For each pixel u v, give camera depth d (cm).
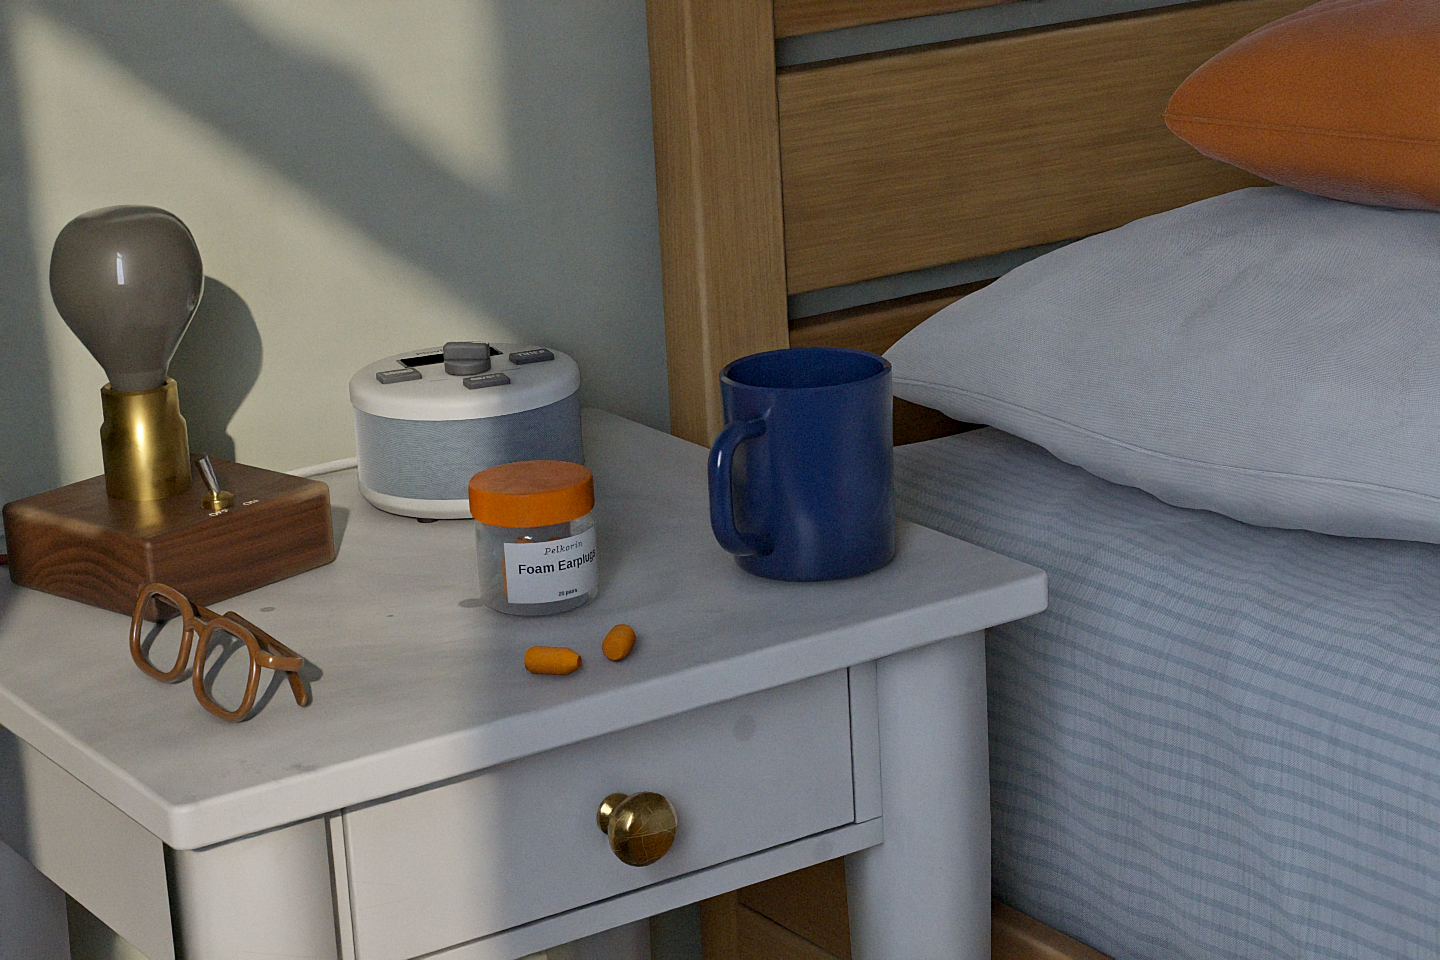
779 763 149.7
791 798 150.5
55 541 154.5
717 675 141.9
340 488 171.6
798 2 182.8
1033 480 177.5
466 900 141.6
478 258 181.7
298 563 156.9
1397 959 148.9
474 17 178.4
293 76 173.1
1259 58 170.1
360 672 143.0
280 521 155.6
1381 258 165.6
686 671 141.1
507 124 181.0
